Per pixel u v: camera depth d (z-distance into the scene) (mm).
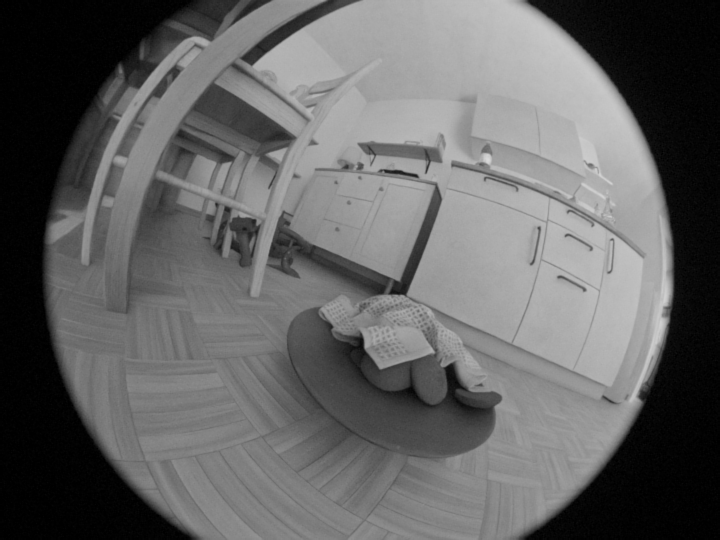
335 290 986
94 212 92
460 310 866
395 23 782
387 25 833
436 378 218
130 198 108
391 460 145
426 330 328
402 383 213
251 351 252
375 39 1072
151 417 63
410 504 83
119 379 60
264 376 216
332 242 1555
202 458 66
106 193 384
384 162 1958
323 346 262
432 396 199
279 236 1931
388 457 149
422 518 63
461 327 891
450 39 771
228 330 269
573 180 797
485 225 857
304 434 152
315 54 1325
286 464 106
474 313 829
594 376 364
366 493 95
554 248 647
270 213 411
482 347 816
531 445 154
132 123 97
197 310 264
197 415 104
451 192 968
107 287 100
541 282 672
